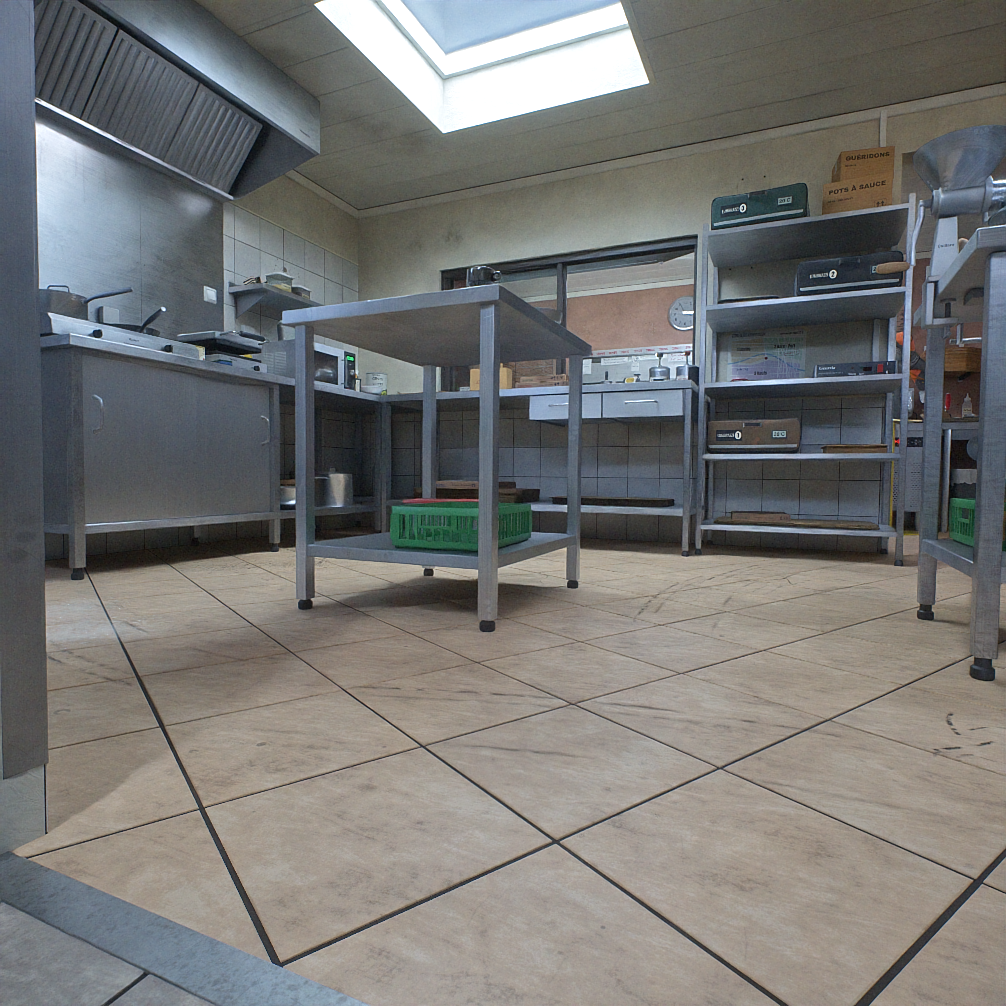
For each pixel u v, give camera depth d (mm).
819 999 492
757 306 3193
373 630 1641
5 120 649
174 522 2708
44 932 555
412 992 495
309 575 1884
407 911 587
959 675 1314
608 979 510
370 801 784
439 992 495
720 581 2473
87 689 1174
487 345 1602
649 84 3192
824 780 850
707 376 3815
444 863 660
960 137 1488
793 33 2828
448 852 679
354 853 676
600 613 1872
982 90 3199
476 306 1623
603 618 1807
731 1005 486
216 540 3703
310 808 766
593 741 967
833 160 3504
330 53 2997
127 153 3122
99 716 1045
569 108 3423
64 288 2895
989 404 1260
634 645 1521
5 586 661
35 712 690
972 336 5418
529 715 1074
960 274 1392
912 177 4165
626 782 838
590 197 4072
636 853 681
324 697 1146
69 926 560
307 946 542
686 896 612
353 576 2501
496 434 1624
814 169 3544
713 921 578
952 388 5488
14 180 658
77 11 2595
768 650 1489
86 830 713
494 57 3493
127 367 2506
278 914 581
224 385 2962
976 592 1281
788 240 3311
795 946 548
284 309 4099
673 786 830
